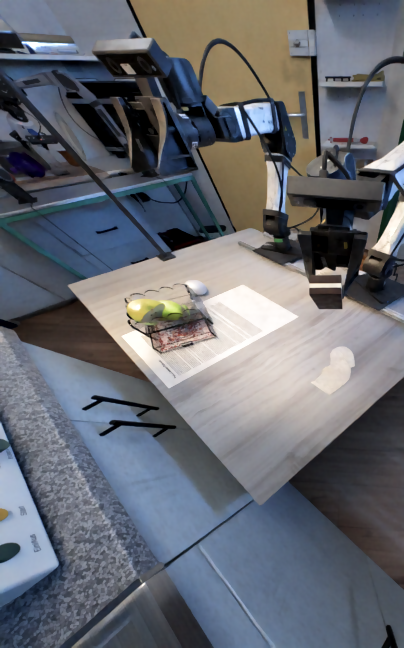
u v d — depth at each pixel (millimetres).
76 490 258
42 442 292
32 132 1065
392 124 1305
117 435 413
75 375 500
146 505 318
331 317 668
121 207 693
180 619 206
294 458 423
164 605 207
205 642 203
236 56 1164
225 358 572
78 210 1349
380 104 1260
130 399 580
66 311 1659
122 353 1407
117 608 201
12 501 229
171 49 1176
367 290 701
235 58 1171
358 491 938
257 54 1147
